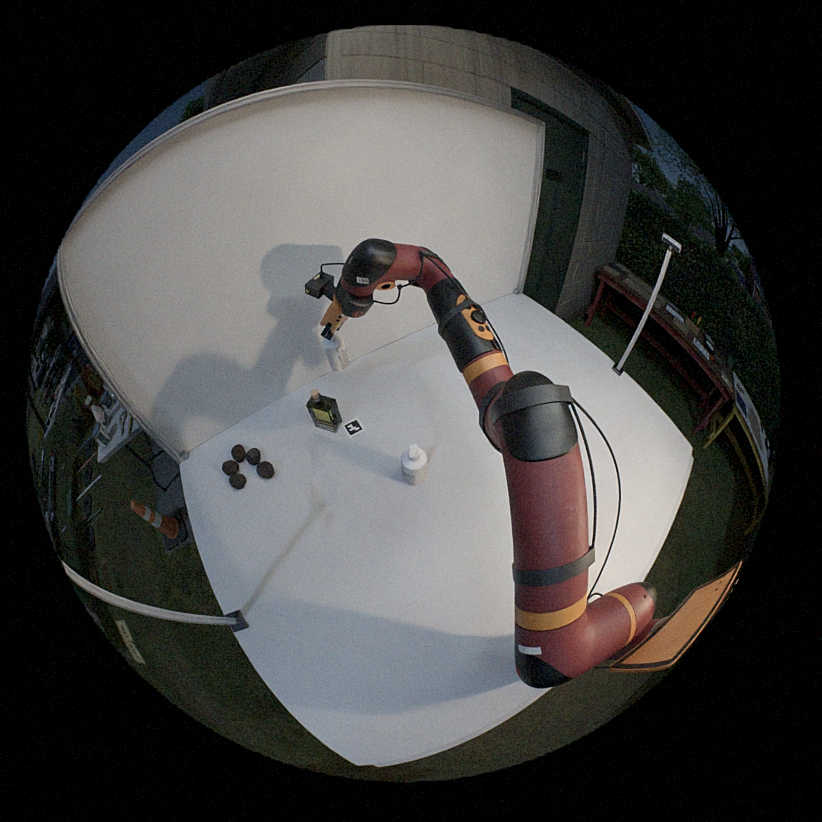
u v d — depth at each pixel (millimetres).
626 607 233
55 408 1156
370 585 621
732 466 1264
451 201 823
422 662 477
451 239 955
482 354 500
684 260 1430
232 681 721
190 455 846
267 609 553
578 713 465
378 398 989
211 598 1110
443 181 743
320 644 504
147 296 457
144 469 1615
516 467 310
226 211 470
